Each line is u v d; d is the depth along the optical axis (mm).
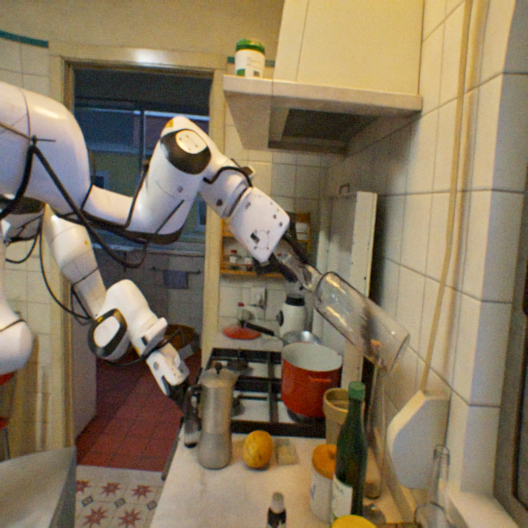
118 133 4046
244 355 1604
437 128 770
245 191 743
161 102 4026
